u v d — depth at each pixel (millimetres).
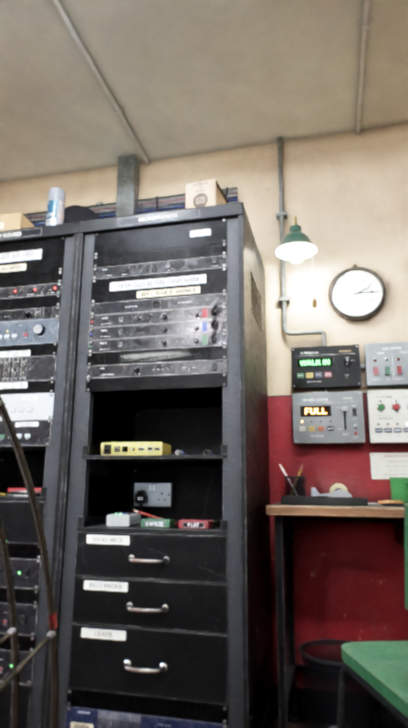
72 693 1530
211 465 2158
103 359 1748
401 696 902
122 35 1867
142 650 1509
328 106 2206
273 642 1969
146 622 1524
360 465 2035
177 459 1735
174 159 2554
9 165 2632
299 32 1848
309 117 2272
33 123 2325
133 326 1749
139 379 1701
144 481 2027
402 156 2277
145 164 2588
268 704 1773
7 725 1554
